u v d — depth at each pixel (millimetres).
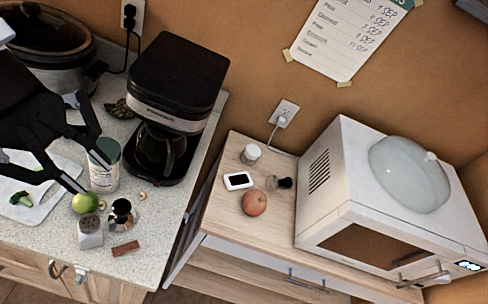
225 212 830
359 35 724
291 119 980
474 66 727
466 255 689
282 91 903
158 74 549
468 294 808
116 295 933
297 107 931
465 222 766
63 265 734
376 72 794
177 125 563
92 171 603
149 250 634
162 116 550
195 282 1328
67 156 700
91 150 340
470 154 941
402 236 676
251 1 719
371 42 731
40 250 557
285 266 881
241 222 829
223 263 1081
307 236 772
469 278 823
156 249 641
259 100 947
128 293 840
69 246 580
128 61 905
